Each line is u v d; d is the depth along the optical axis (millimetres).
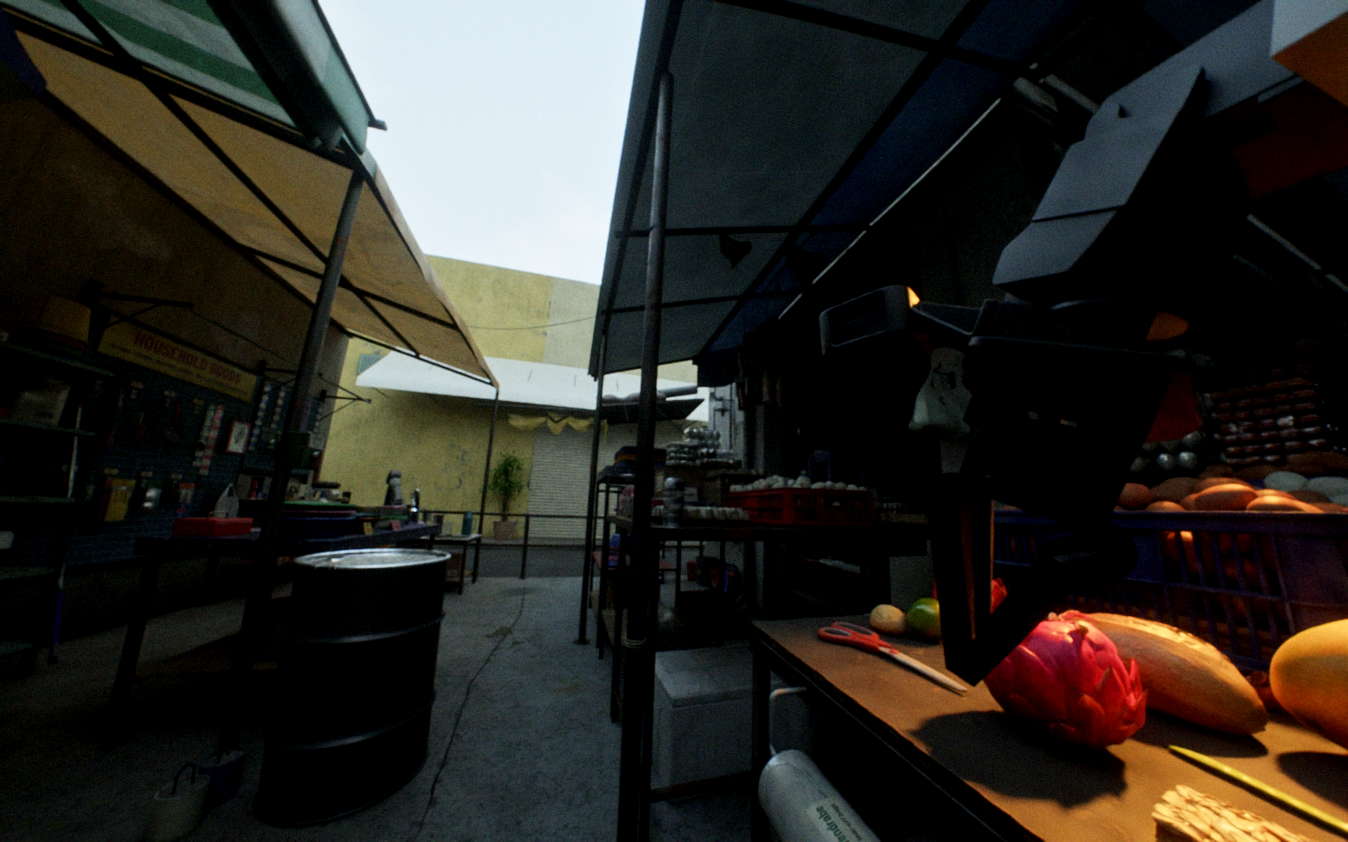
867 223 2583
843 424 4009
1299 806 197
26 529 1756
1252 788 218
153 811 879
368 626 1109
